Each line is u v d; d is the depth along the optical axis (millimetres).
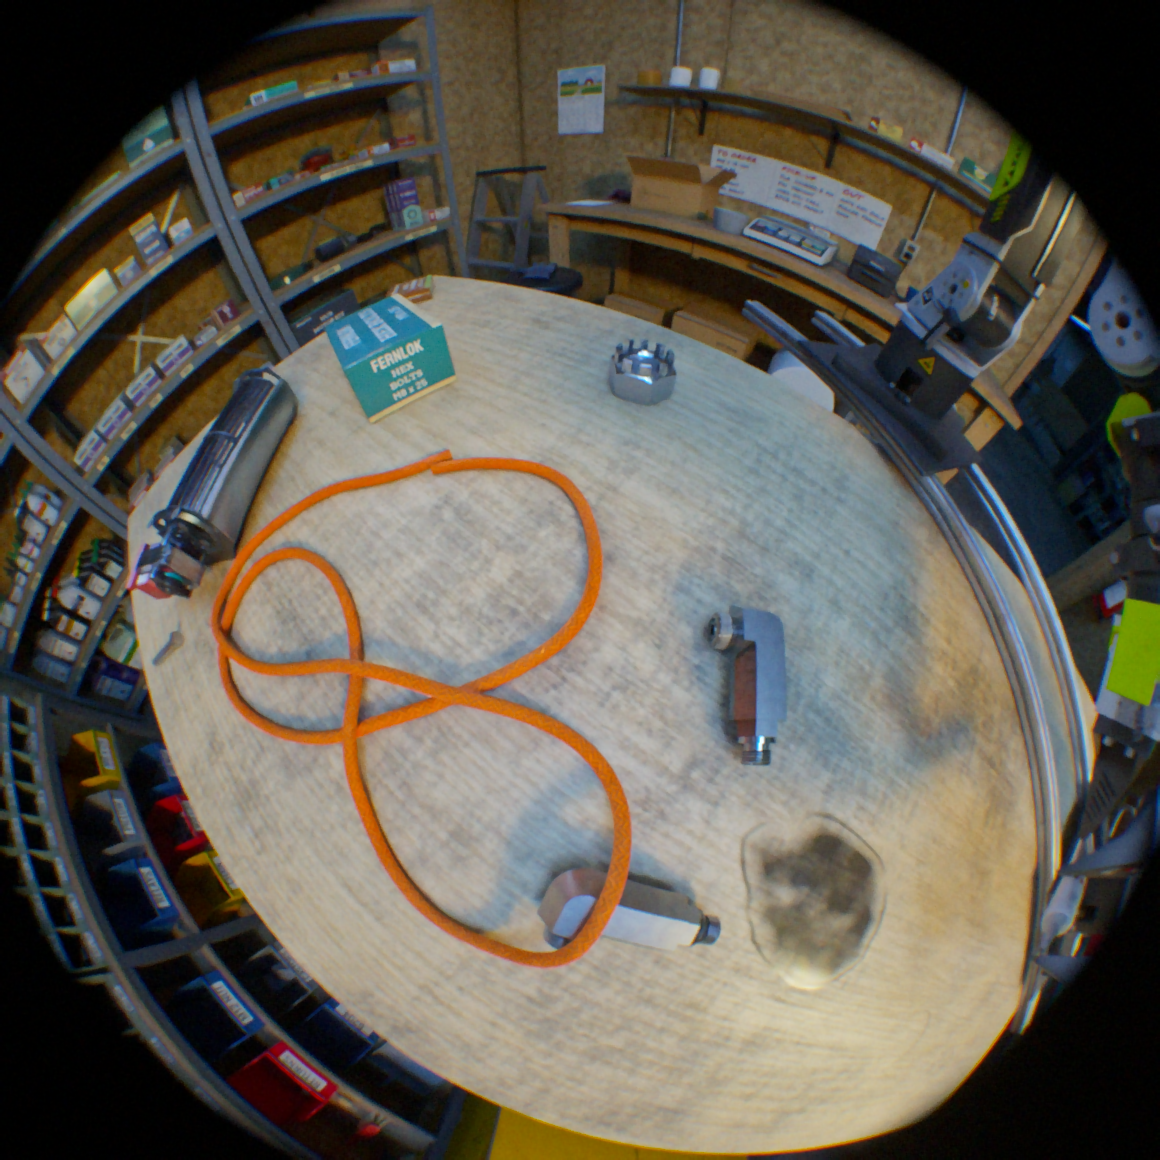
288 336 850
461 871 122
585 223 1008
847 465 224
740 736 134
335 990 82
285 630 167
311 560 178
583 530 193
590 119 798
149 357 567
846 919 100
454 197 890
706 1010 86
